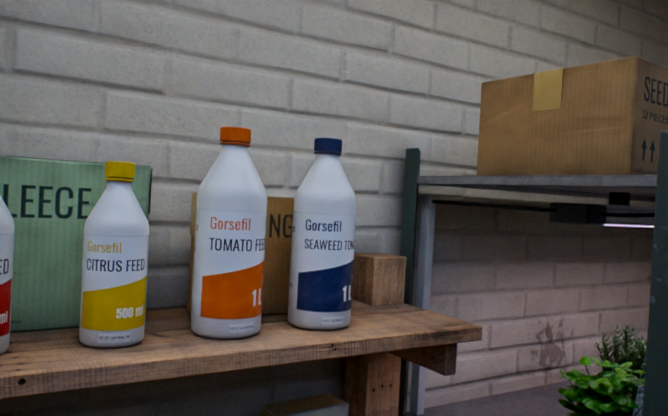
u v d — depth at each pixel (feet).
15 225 2.133
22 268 2.151
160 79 2.719
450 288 3.770
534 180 2.658
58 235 2.214
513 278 4.092
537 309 4.245
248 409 3.033
